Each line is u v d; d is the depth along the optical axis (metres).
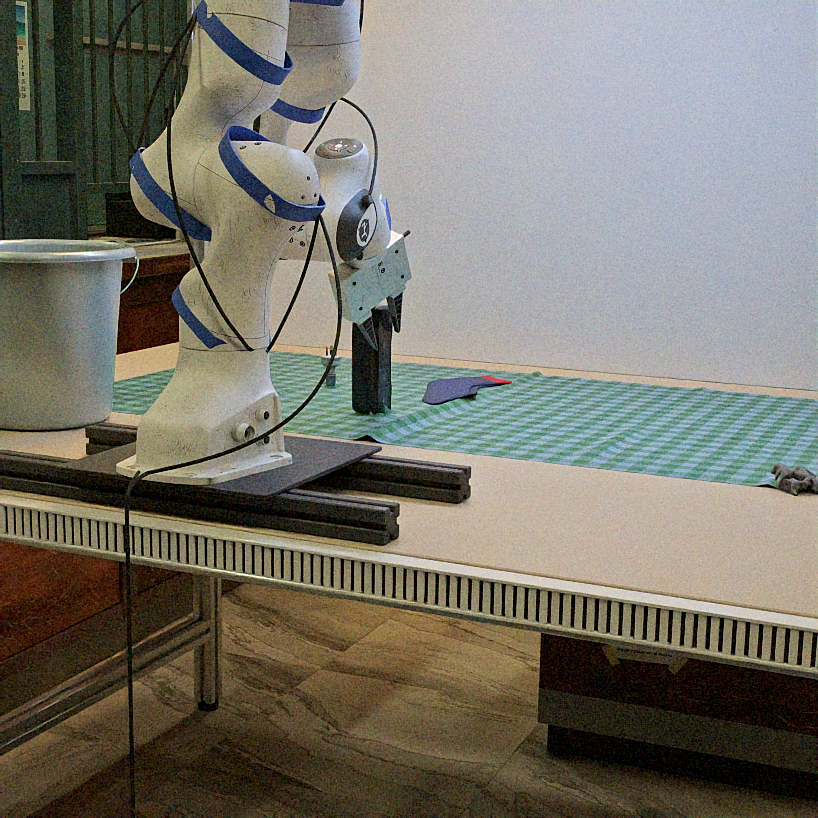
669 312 2.687
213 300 1.663
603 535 1.609
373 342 2.236
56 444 2.032
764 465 1.975
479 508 1.718
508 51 2.739
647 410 2.370
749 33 2.543
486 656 3.620
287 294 3.036
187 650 3.116
